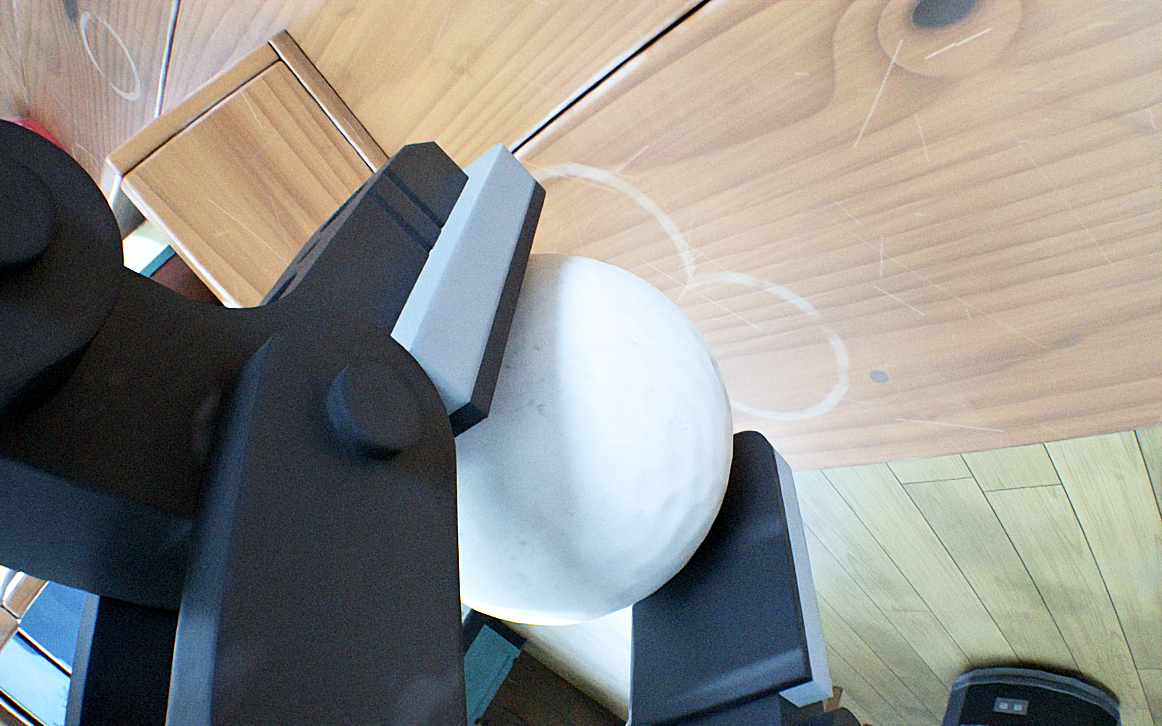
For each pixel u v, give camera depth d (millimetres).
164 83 305
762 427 265
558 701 5506
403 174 56
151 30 272
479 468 61
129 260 222
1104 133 123
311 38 227
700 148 185
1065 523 1273
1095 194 134
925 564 1649
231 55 257
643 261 231
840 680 2547
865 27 137
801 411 246
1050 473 1201
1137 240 135
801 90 157
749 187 187
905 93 144
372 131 250
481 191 57
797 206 183
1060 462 1167
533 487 60
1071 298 156
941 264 172
